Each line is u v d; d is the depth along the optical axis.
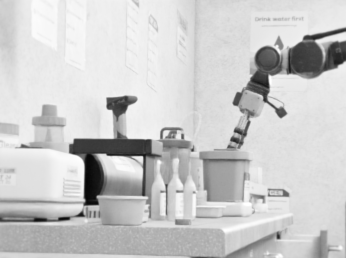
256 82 2.333
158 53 3.831
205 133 4.793
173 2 4.188
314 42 2.294
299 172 4.694
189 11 4.655
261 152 4.735
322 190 4.667
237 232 1.164
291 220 2.683
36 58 2.256
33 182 1.171
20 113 2.141
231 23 4.818
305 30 4.748
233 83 4.790
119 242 1.056
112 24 3.031
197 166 2.565
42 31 2.297
